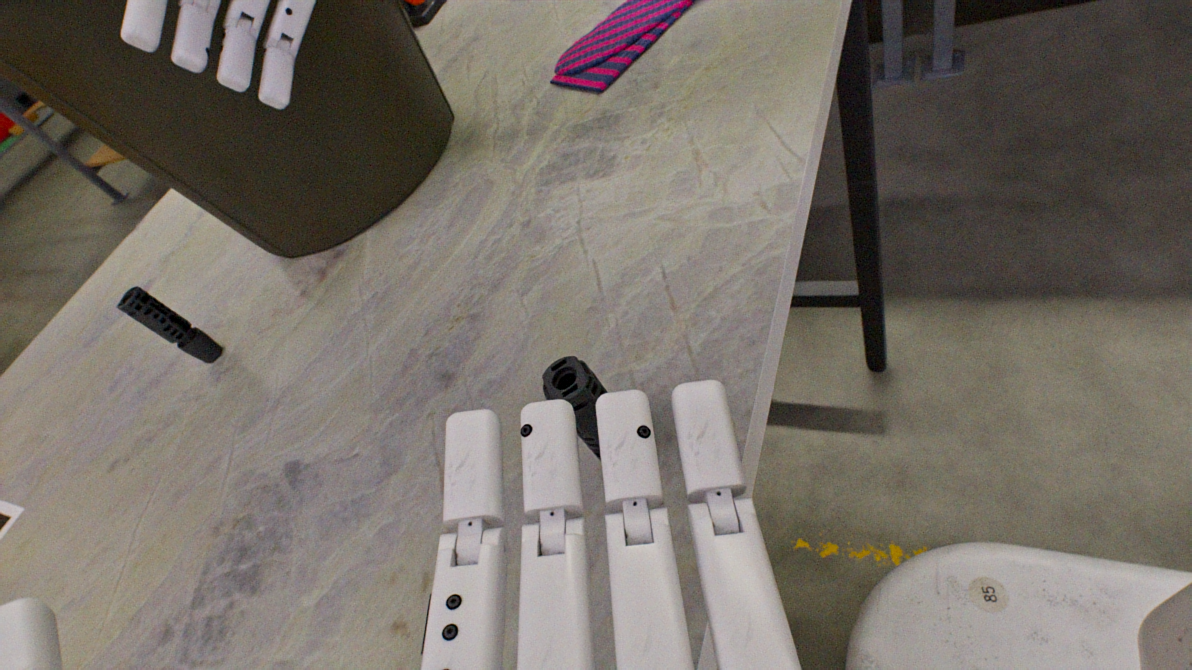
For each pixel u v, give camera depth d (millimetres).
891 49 1455
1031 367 994
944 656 515
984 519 897
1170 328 946
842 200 1354
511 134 505
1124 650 474
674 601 127
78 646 358
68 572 401
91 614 369
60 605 385
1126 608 487
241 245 587
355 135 452
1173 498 825
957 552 556
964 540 892
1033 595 515
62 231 3514
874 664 531
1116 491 854
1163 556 795
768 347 294
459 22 702
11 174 4962
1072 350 984
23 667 117
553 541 143
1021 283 1082
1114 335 972
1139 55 1264
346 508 337
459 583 136
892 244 1236
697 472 146
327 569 318
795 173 350
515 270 399
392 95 465
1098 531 836
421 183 517
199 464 413
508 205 446
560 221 411
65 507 447
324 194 468
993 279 1107
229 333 499
